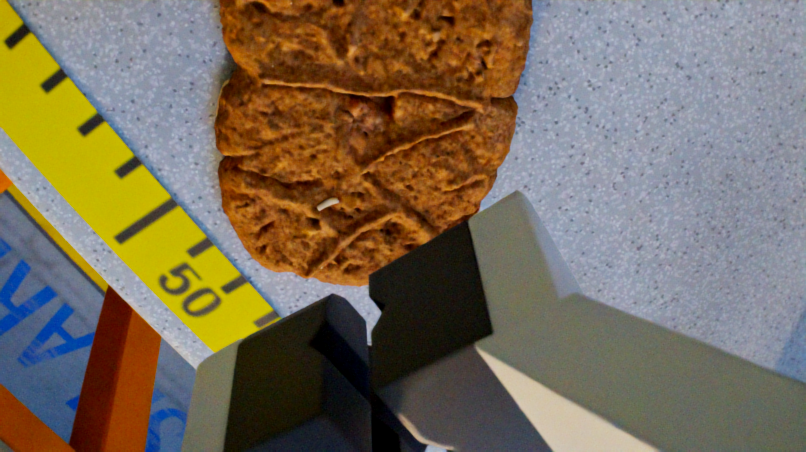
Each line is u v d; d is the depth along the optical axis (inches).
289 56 4.59
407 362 2.20
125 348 15.22
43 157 5.03
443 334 2.20
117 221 5.37
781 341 6.80
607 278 6.11
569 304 1.99
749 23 5.02
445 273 2.42
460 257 2.44
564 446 2.15
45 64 4.68
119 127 5.00
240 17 4.45
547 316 2.01
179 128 5.06
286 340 2.63
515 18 4.60
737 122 5.45
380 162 5.05
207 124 5.07
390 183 5.13
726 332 6.62
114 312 16.45
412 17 4.54
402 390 2.20
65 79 4.76
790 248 6.18
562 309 1.99
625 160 5.54
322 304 2.68
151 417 54.78
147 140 5.08
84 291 48.33
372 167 5.04
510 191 5.58
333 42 4.56
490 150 5.05
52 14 4.52
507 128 5.03
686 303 6.36
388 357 2.27
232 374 2.66
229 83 4.82
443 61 4.71
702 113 5.39
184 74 4.86
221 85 4.93
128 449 13.58
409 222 5.29
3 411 11.04
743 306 6.47
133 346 15.54
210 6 4.64
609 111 5.31
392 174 5.09
